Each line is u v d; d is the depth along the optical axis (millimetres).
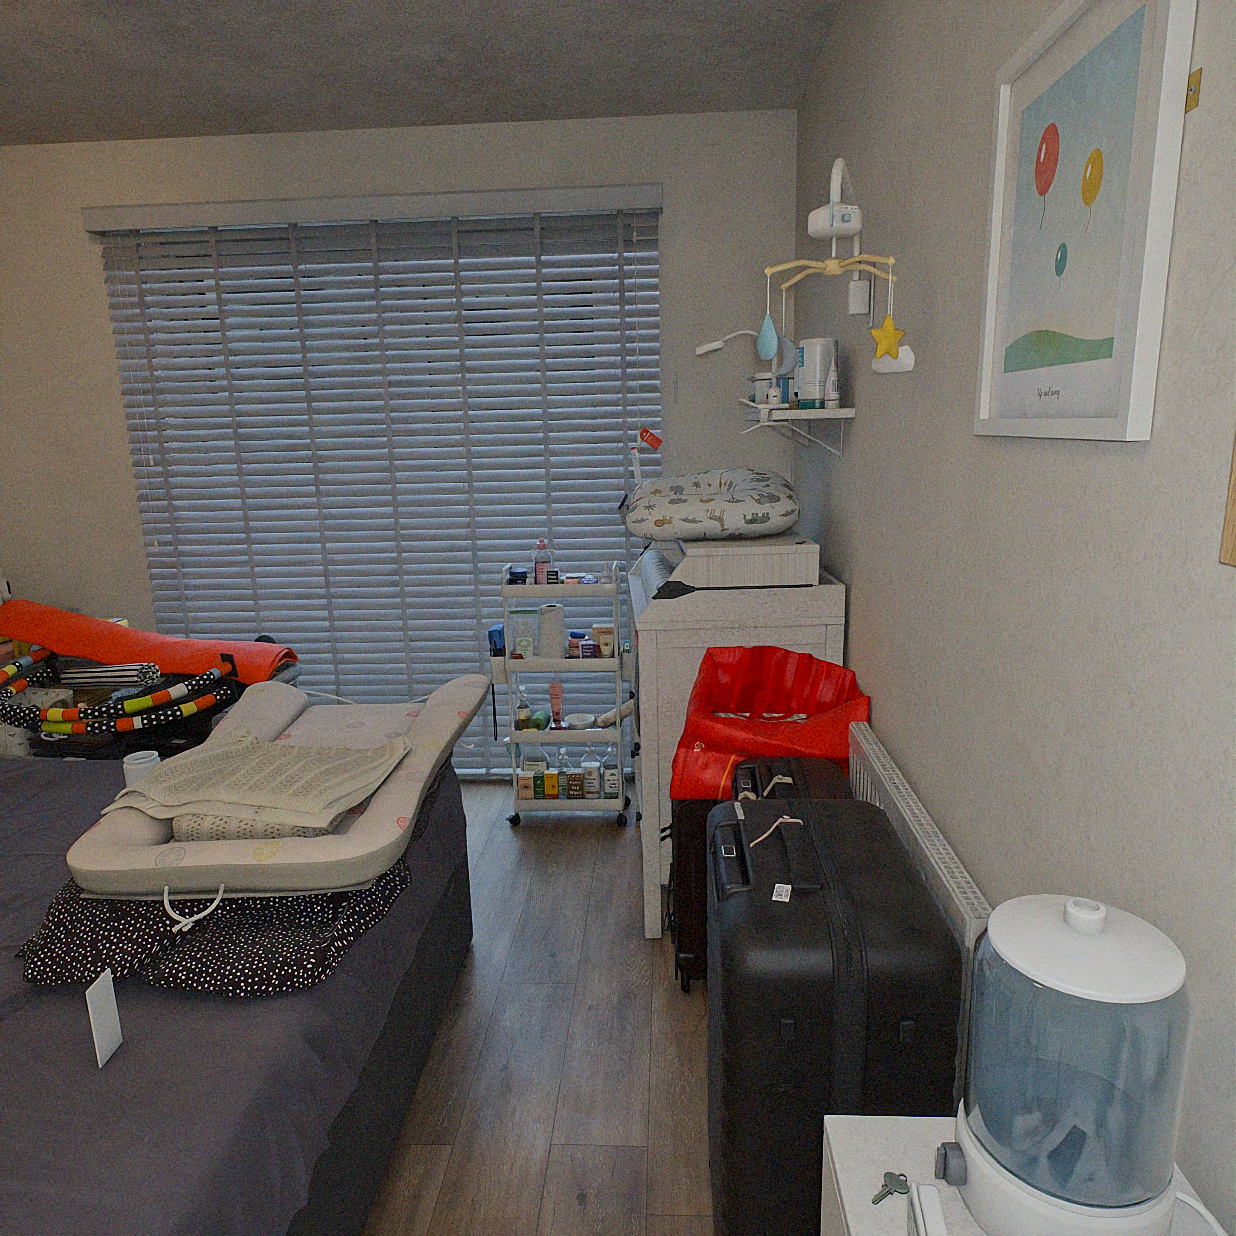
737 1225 1151
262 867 1326
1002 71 1106
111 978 1195
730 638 2201
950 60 1376
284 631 3379
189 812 1487
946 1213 702
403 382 3152
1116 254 856
